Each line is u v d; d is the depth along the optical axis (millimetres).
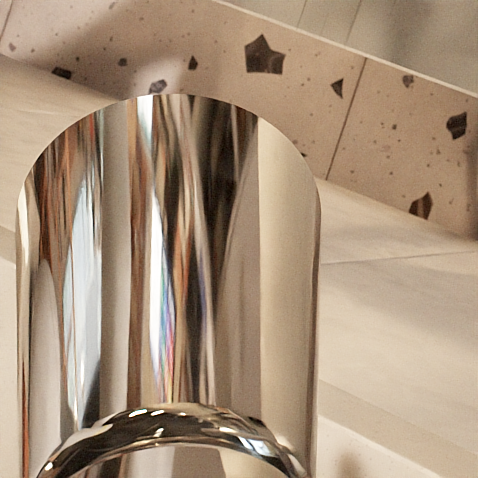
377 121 1406
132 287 124
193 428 109
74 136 153
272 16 628
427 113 1380
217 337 119
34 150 886
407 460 400
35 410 117
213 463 104
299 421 119
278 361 122
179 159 144
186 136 148
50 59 1626
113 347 117
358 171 1408
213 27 1520
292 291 135
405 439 420
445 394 579
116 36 1584
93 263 129
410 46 592
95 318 121
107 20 1593
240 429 111
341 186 1415
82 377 115
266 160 152
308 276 143
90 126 153
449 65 582
